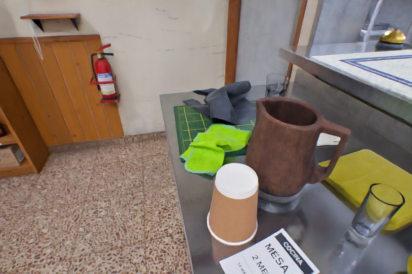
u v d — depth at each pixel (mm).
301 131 339
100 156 1963
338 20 842
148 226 1392
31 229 1371
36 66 1598
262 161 391
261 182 409
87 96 1802
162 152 2015
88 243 1298
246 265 334
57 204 1529
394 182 458
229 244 362
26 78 1624
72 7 1472
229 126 657
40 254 1244
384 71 582
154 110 2024
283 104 420
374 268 333
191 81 1961
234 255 346
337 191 459
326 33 859
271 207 425
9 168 1712
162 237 1331
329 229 387
